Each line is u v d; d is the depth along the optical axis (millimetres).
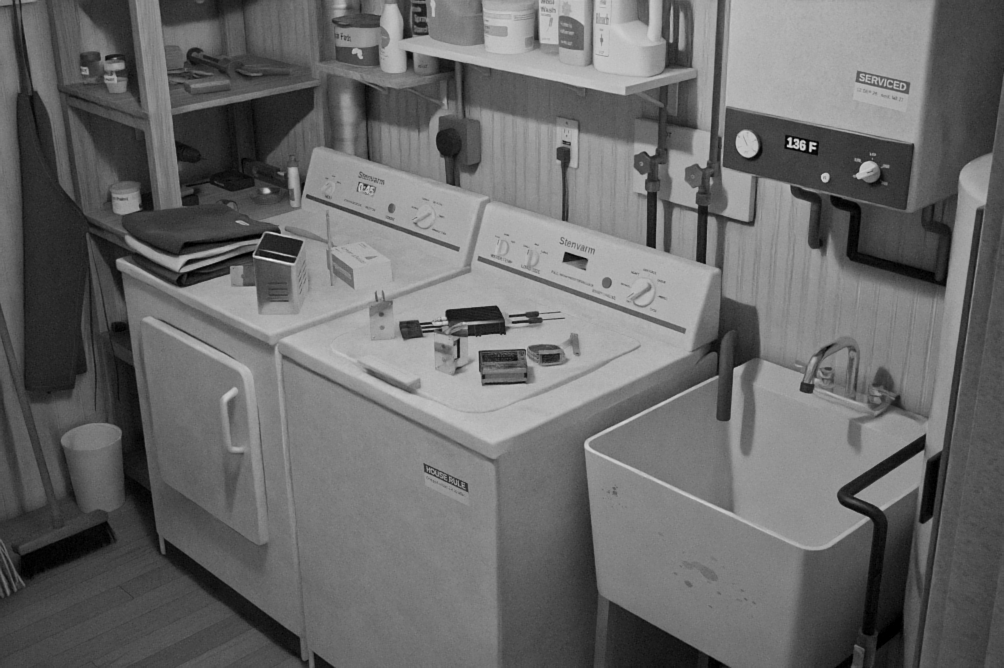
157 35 3252
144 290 3268
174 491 3480
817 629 2240
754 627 2304
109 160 3811
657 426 2648
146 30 3227
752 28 2301
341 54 3367
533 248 3041
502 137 3256
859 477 2115
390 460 2650
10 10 3487
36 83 3593
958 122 2199
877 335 2616
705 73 2742
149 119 3302
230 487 3183
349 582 2914
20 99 3537
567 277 2965
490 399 2529
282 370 2909
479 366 2638
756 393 2726
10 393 3801
